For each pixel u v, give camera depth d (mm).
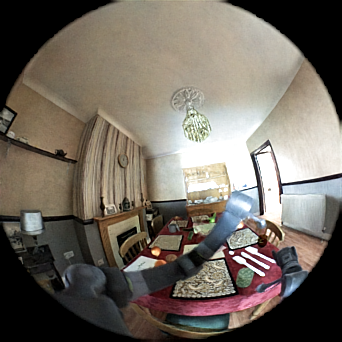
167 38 348
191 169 2654
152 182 3108
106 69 546
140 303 155
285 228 726
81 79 511
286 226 749
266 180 3587
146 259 490
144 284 109
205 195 2530
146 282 116
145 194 2896
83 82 562
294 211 617
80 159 903
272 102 876
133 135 1972
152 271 156
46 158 535
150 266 412
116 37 236
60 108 635
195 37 322
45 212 409
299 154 618
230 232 181
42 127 434
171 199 2811
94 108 1016
